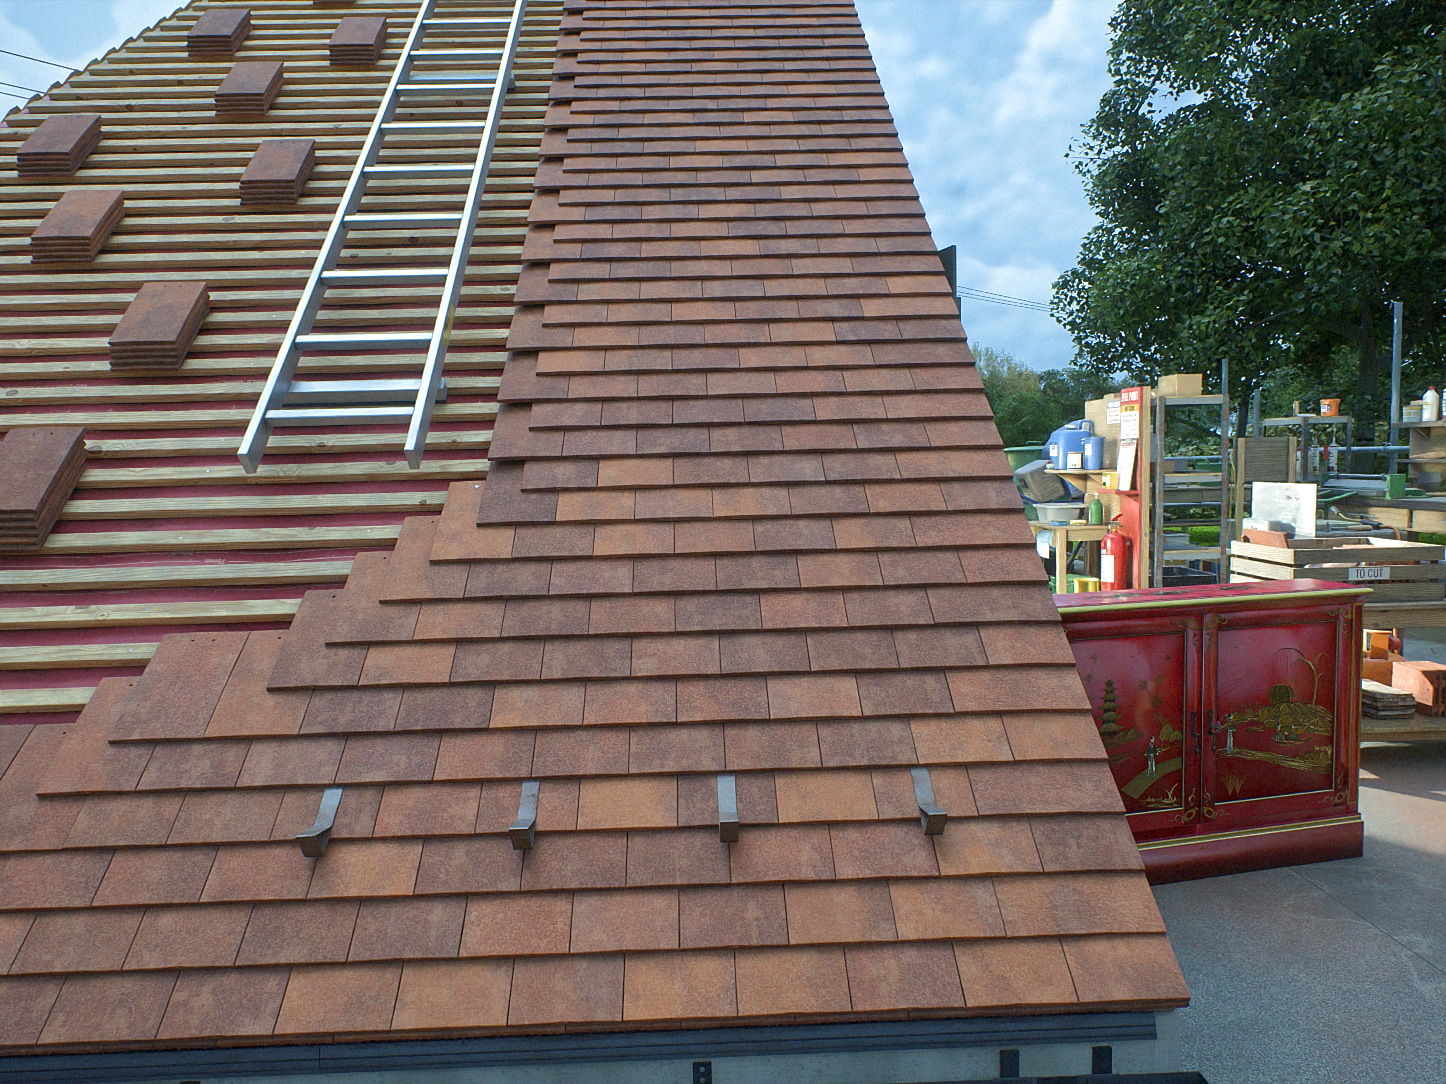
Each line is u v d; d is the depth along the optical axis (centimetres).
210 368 253.2
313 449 234.8
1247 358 2967.9
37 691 188.3
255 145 333.4
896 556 205.8
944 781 171.5
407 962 151.5
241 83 348.1
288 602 202.6
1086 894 158.3
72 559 214.4
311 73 368.4
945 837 164.6
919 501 215.5
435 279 264.6
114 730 177.6
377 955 151.0
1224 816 281.4
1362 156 2720.5
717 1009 145.9
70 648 195.0
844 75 357.6
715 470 222.1
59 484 218.8
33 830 165.1
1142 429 593.3
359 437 235.7
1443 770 367.2
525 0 396.9
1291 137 2881.7
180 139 334.2
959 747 175.3
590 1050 147.8
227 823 165.7
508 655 188.8
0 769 174.5
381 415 226.3
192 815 167.0
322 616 197.2
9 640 200.0
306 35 393.3
